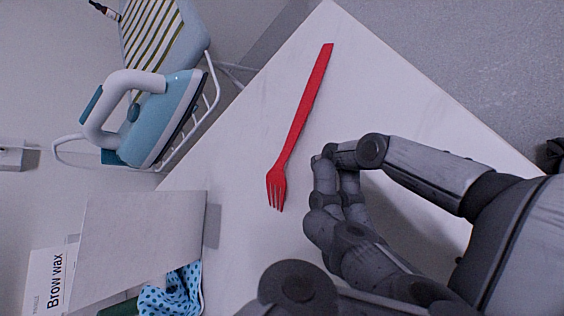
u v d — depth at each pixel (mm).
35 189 415
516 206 53
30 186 412
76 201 452
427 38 947
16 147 404
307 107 214
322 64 218
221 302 257
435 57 918
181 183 349
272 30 1550
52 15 731
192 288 280
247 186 260
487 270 54
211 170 307
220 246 272
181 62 459
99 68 741
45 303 285
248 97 284
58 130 514
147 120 405
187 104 420
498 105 777
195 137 905
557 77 702
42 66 586
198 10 1288
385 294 59
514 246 50
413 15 996
